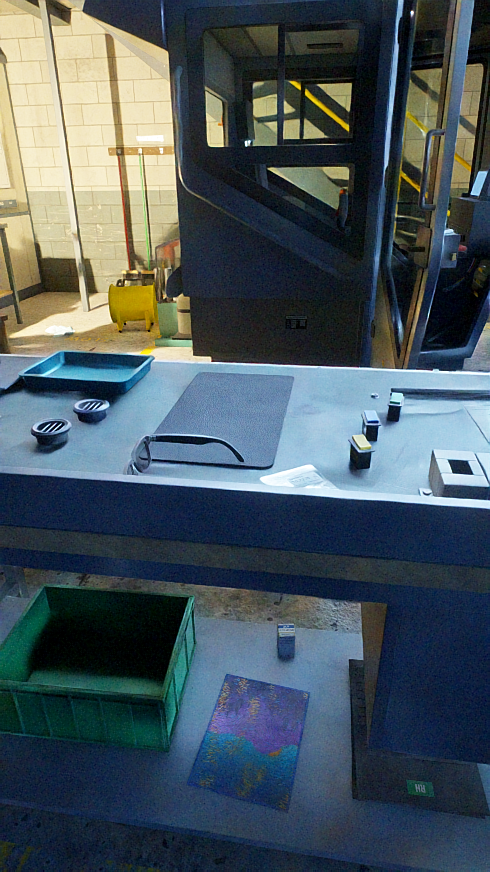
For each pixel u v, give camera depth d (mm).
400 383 1172
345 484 794
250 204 2385
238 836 1001
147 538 686
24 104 5815
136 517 673
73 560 762
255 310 2708
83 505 678
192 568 734
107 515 679
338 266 2441
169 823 1022
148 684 1292
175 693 1194
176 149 2335
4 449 908
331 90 5330
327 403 1074
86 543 704
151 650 1385
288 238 2422
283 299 2663
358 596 711
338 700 1257
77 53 5530
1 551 776
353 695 1251
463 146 5362
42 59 5603
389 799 1043
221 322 2762
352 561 651
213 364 1303
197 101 2241
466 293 2891
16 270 6094
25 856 1131
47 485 673
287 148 2264
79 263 5456
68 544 710
